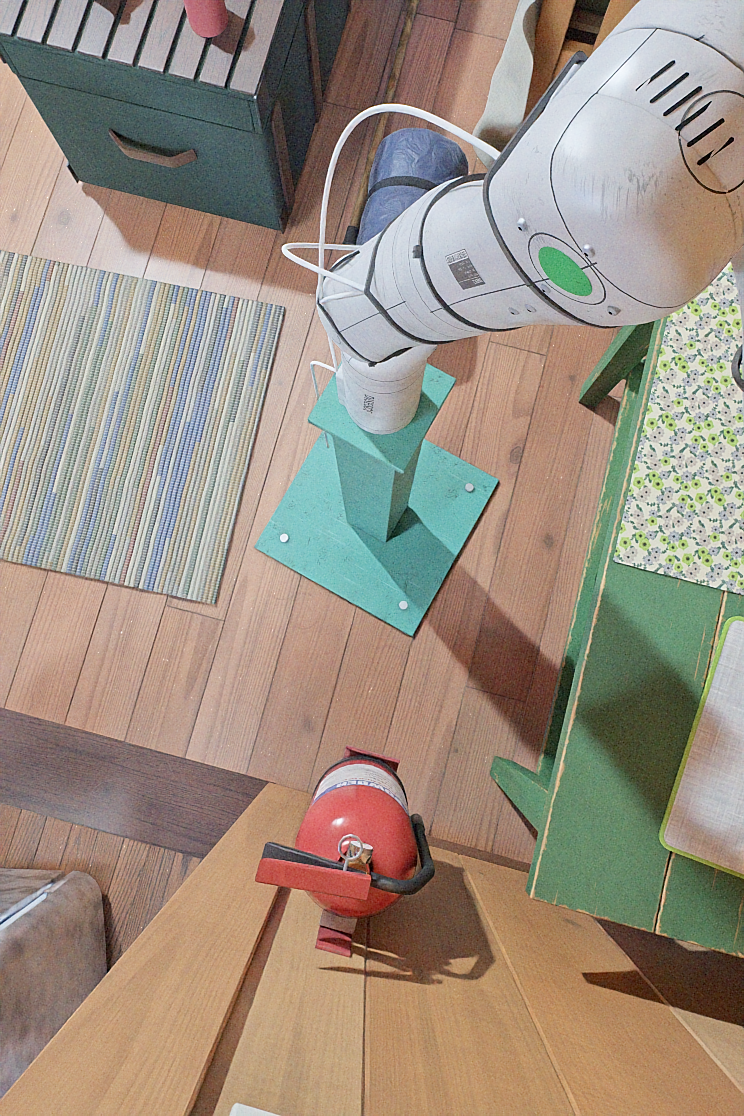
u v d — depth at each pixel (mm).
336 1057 652
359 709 1706
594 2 1570
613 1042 837
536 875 933
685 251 272
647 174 262
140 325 1821
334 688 1713
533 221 297
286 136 1655
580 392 1801
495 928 1133
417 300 474
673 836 934
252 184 1672
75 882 1559
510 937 1109
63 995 1380
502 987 909
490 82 1909
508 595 1739
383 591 1728
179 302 1824
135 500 1764
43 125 1897
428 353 780
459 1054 716
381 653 1722
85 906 1527
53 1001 1338
